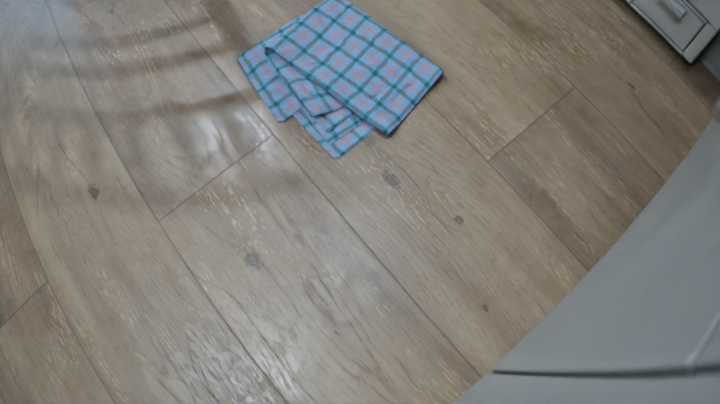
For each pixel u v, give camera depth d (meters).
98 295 0.562
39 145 0.634
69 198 0.606
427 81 0.653
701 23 0.601
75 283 0.566
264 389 0.531
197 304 0.562
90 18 0.717
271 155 0.628
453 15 0.708
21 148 0.633
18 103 0.662
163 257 0.581
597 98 0.664
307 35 0.659
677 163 0.631
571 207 0.607
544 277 0.577
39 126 0.645
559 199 0.611
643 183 0.620
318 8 0.671
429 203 0.608
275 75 0.656
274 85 0.653
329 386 0.533
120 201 0.605
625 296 0.260
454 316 0.561
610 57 0.690
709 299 0.152
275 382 0.534
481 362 0.543
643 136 0.644
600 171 0.625
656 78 0.681
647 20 0.701
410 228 0.597
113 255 0.580
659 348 0.160
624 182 0.620
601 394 0.170
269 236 0.592
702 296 0.161
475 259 0.584
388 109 0.642
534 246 0.590
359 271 0.579
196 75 0.670
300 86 0.636
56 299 0.557
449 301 0.567
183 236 0.590
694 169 0.370
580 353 0.240
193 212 0.601
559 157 0.631
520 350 0.371
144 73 0.673
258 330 0.554
